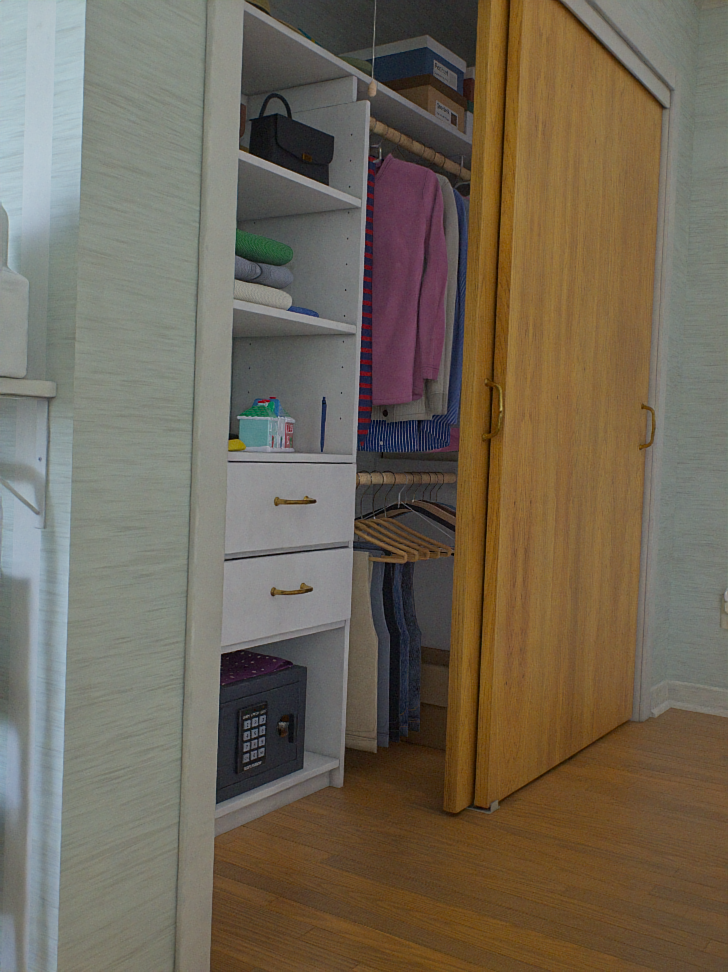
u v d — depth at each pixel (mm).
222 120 1462
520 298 2423
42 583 1318
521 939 1802
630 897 1992
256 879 2005
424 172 2568
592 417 2867
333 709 2563
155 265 1390
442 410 2636
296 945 1748
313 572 2383
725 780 2743
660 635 3475
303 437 2607
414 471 3270
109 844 1375
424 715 2940
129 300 1353
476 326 2339
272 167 2207
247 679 2298
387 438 2772
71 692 1305
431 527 3238
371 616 2577
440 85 2895
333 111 2548
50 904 1314
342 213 2536
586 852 2208
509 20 2372
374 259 2660
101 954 1373
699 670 3496
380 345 2645
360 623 2592
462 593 2364
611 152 2882
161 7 1373
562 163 2592
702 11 3473
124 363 1352
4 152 1353
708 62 3463
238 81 1487
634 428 3180
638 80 3040
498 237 2405
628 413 3125
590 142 2745
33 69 1320
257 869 2052
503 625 2441
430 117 2837
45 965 1321
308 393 2597
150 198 1375
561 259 2620
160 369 1408
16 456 1344
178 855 1488
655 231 3251
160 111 1382
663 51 3169
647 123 3130
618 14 2776
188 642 1473
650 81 3075
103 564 1339
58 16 1293
